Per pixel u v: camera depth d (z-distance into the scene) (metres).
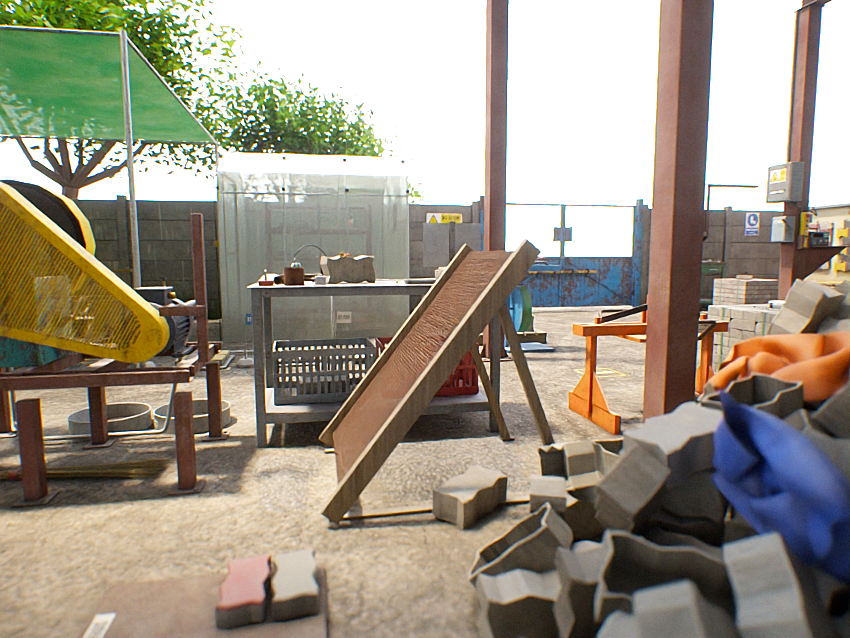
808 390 1.599
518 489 2.215
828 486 0.926
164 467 2.461
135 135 7.459
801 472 0.970
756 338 1.904
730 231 10.064
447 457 2.377
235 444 2.766
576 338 6.352
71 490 2.215
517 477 2.306
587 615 1.168
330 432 2.674
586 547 1.460
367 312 6.418
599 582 1.050
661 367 2.472
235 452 2.652
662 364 2.465
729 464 1.189
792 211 5.602
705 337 3.243
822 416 1.313
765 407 1.466
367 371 2.949
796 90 5.513
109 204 8.018
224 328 6.116
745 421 1.166
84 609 1.461
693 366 2.471
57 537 1.840
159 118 6.497
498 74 4.729
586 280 9.634
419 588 1.556
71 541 1.814
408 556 1.724
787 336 1.806
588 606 1.163
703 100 2.338
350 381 3.293
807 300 1.830
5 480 2.314
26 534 1.859
